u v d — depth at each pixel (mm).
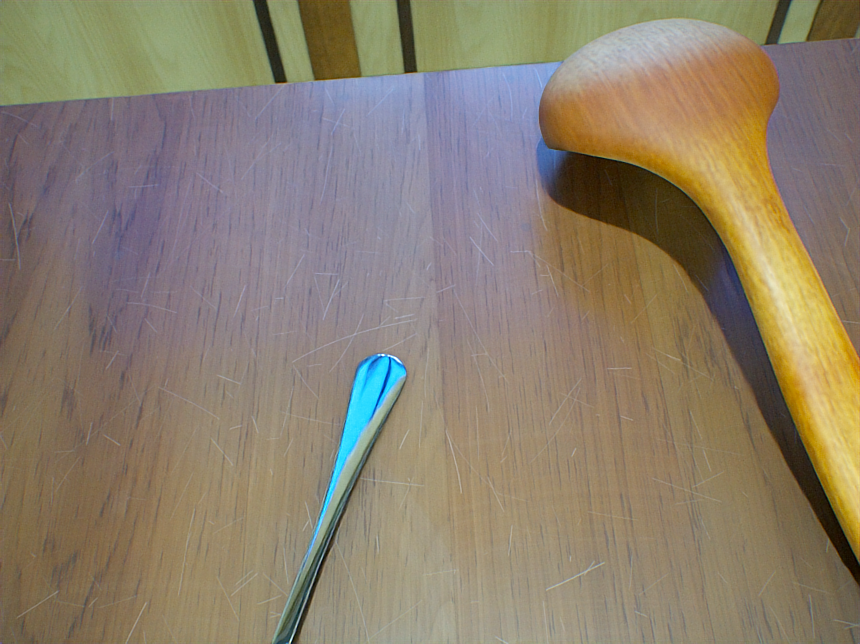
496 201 525
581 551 413
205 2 1066
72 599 417
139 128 575
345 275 504
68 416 468
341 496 425
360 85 582
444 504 429
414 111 567
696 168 424
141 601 414
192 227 529
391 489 435
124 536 431
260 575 417
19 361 487
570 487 430
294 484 440
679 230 505
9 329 499
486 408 455
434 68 1164
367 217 524
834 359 396
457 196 528
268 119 571
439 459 442
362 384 462
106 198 545
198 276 510
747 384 452
